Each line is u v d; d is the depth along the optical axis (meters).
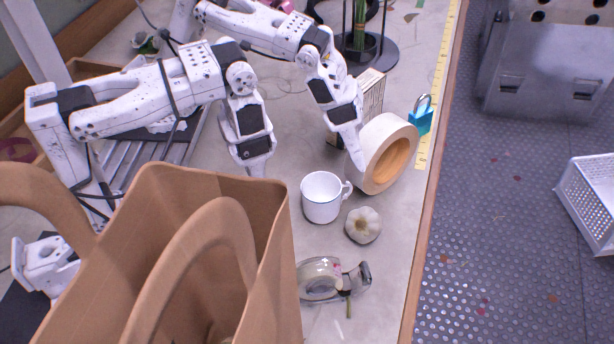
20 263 0.481
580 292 1.516
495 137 2.020
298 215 0.657
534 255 1.617
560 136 2.005
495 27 1.920
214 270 0.416
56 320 0.252
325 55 0.570
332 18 1.019
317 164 0.723
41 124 0.369
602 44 1.773
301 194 0.618
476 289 1.541
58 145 0.383
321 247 0.619
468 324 1.462
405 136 0.627
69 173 0.402
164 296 0.148
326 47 0.563
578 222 1.678
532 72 1.925
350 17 1.018
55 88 0.390
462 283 1.558
